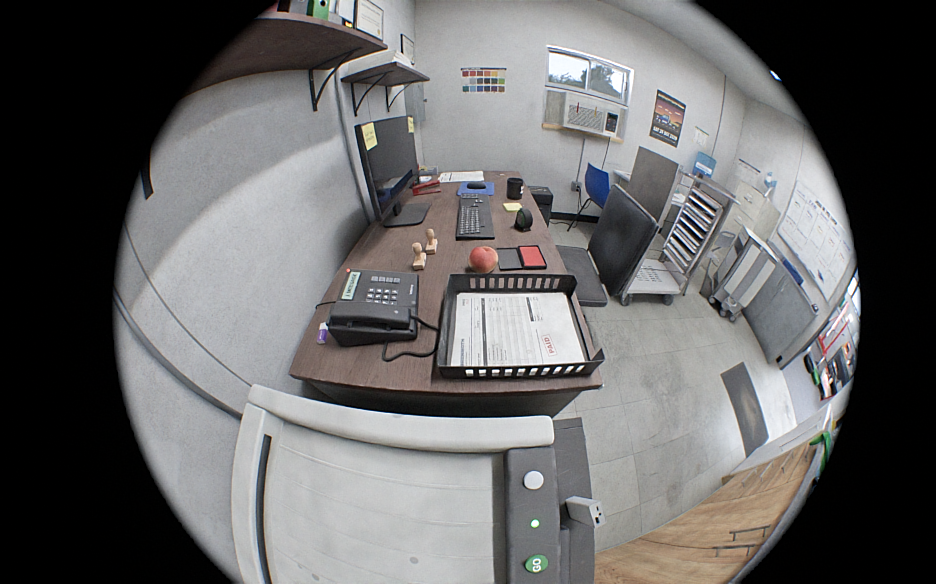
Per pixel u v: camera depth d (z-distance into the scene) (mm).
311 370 428
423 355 463
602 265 1028
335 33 140
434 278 632
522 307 552
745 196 1083
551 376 440
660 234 2415
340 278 641
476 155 1887
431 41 924
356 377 428
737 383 1009
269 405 169
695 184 1051
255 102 172
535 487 141
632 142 1614
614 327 1431
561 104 1429
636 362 1244
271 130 285
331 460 175
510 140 1765
